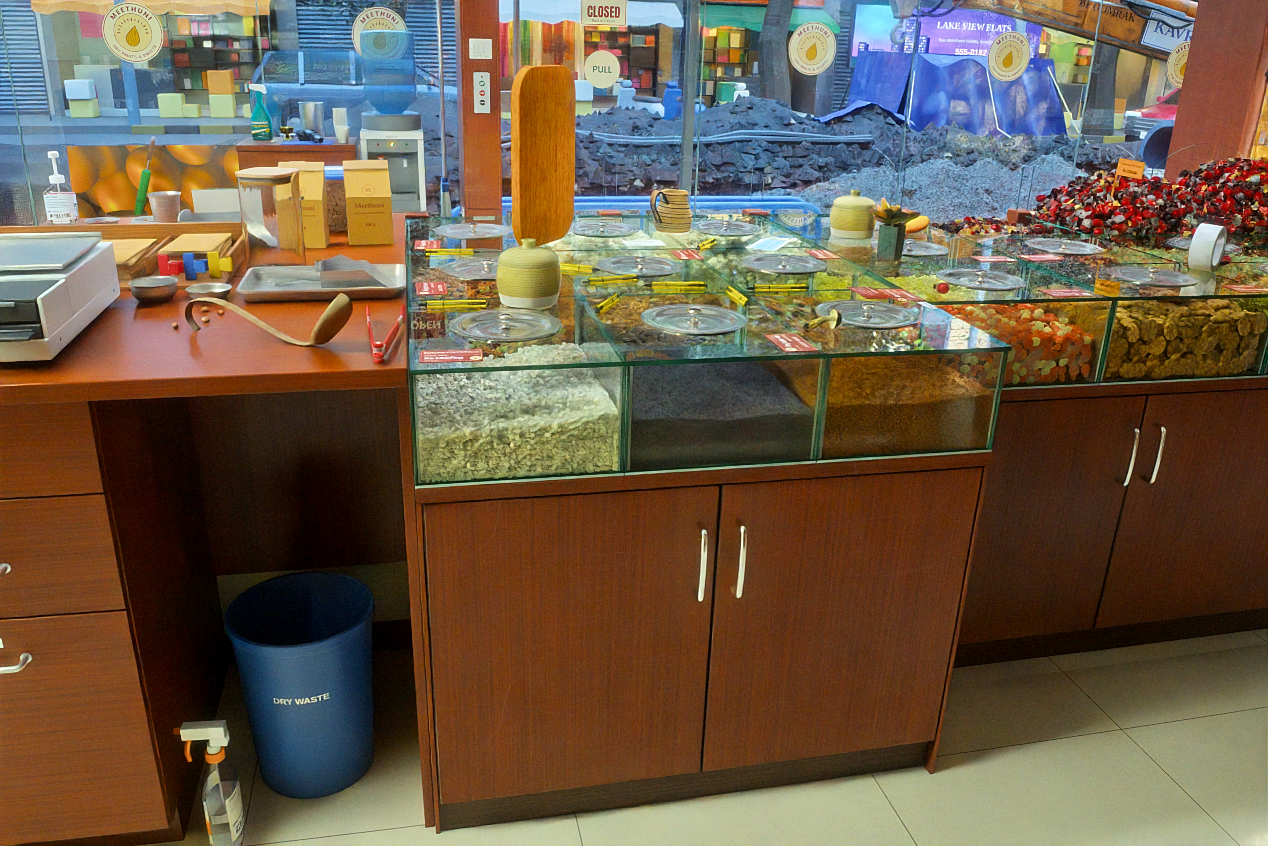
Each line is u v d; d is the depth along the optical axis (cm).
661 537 164.7
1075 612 231.3
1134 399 212.5
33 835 162.3
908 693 189.1
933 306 188.5
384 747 201.4
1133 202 276.2
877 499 171.2
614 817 185.2
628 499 160.8
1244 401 219.4
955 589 182.2
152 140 490.3
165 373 140.0
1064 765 201.5
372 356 149.9
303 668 174.5
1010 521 217.2
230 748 199.3
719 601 171.9
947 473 172.4
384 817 183.2
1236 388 217.1
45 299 138.8
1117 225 273.8
